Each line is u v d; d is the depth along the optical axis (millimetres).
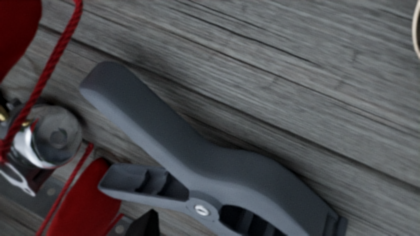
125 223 427
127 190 289
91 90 191
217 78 194
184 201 239
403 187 189
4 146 137
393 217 207
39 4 175
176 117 211
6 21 157
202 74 197
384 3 129
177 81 211
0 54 152
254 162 205
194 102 217
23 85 306
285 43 160
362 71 152
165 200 249
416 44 103
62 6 211
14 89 319
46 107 274
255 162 205
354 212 220
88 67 243
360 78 155
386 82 150
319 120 182
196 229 351
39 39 246
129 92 198
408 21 130
